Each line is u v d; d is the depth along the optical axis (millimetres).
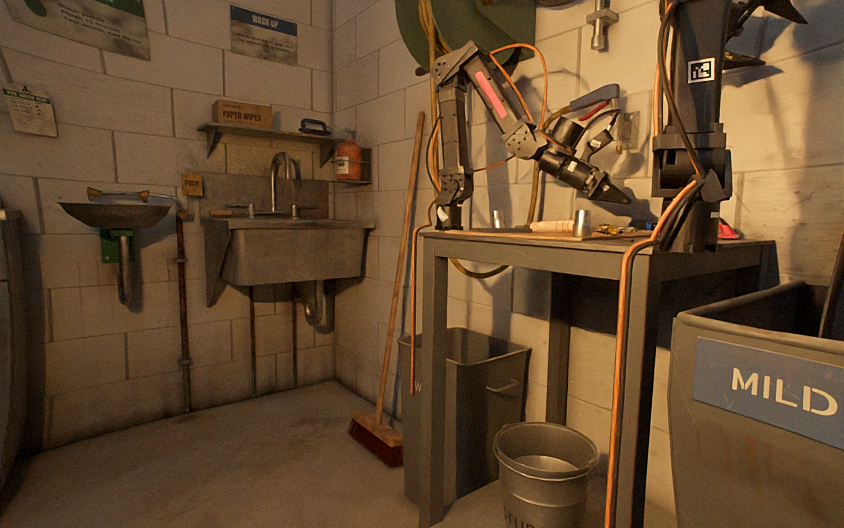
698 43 531
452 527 1002
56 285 1722
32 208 1672
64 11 1696
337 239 1928
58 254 1717
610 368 1184
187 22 1899
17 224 1652
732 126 938
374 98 2011
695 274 687
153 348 1928
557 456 1068
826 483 458
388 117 1931
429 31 1167
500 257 793
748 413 483
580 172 935
